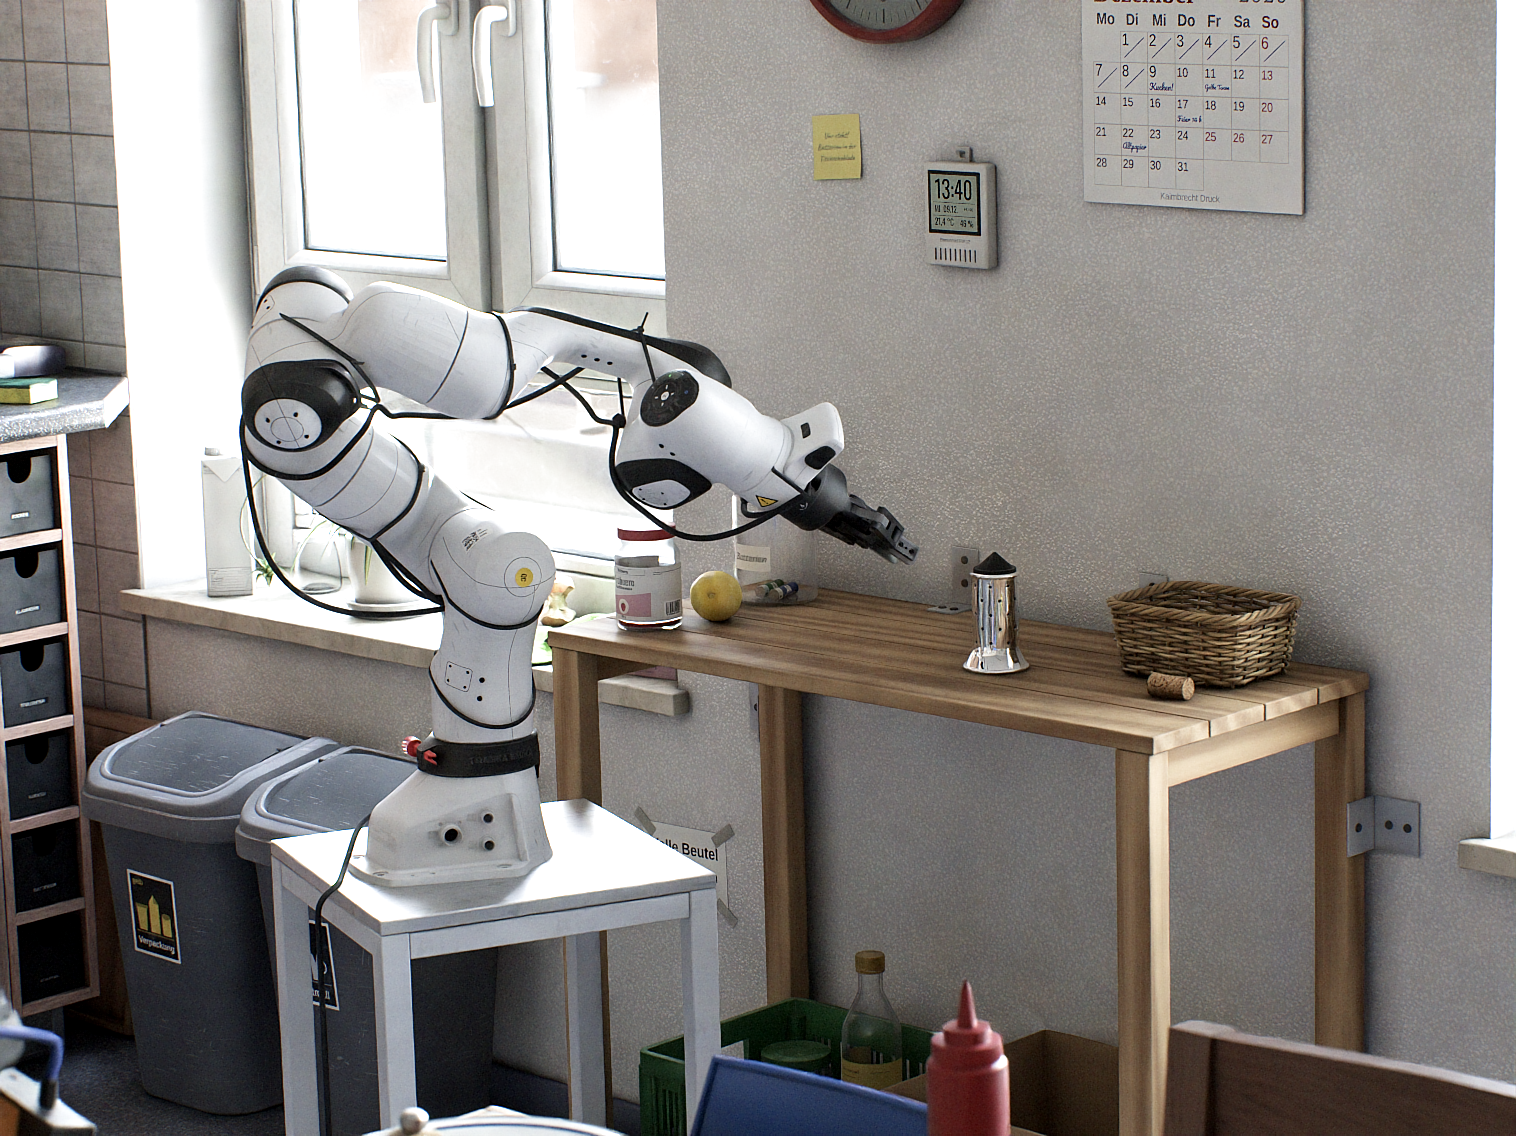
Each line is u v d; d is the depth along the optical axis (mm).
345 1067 5130
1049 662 4344
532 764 4286
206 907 5293
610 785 5142
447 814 4241
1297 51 4202
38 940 5531
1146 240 4392
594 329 4131
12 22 5769
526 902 4150
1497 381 4108
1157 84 4338
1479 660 4171
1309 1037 4408
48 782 5516
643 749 5088
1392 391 4195
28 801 5494
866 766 4817
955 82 4548
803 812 4876
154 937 5376
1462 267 4109
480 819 4249
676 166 4882
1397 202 4153
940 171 4556
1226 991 4480
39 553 5456
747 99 4781
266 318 4054
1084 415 4493
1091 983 4619
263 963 5345
